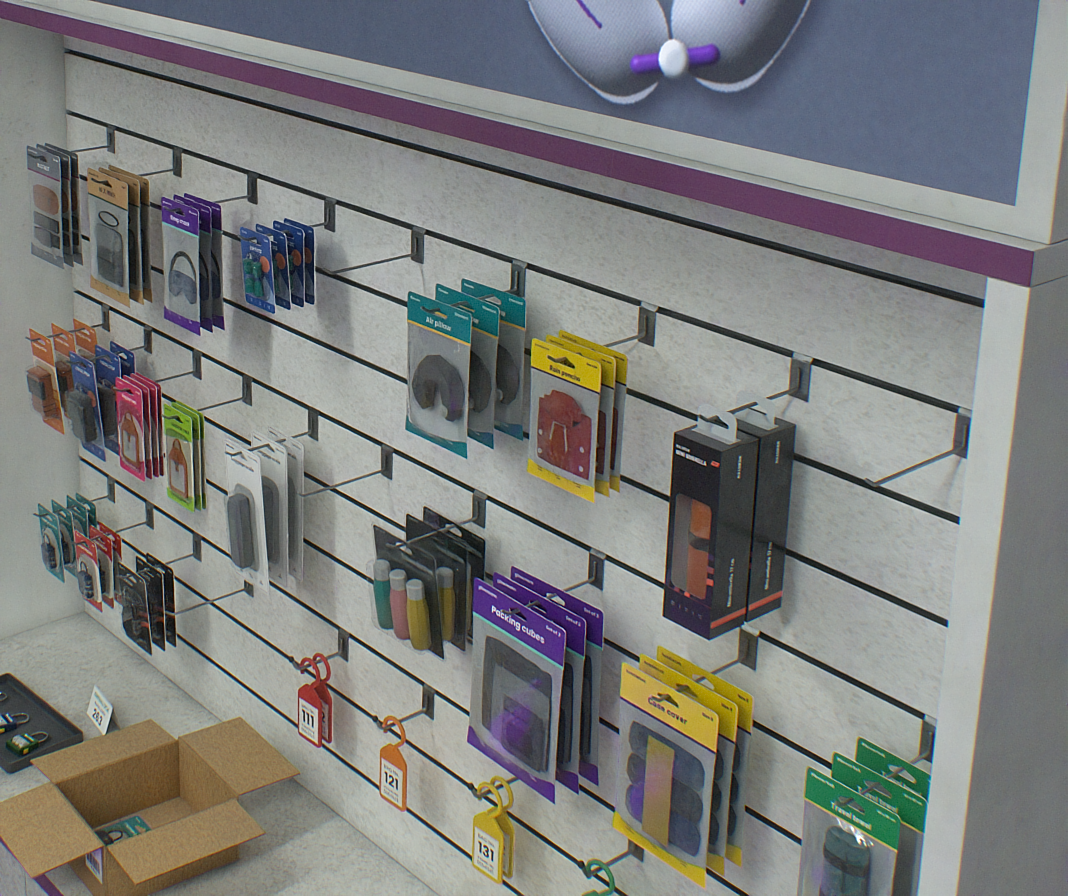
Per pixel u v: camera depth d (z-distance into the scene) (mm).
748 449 1710
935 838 1405
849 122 1384
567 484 1917
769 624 1886
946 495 1671
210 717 2955
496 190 2142
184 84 2725
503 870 2277
